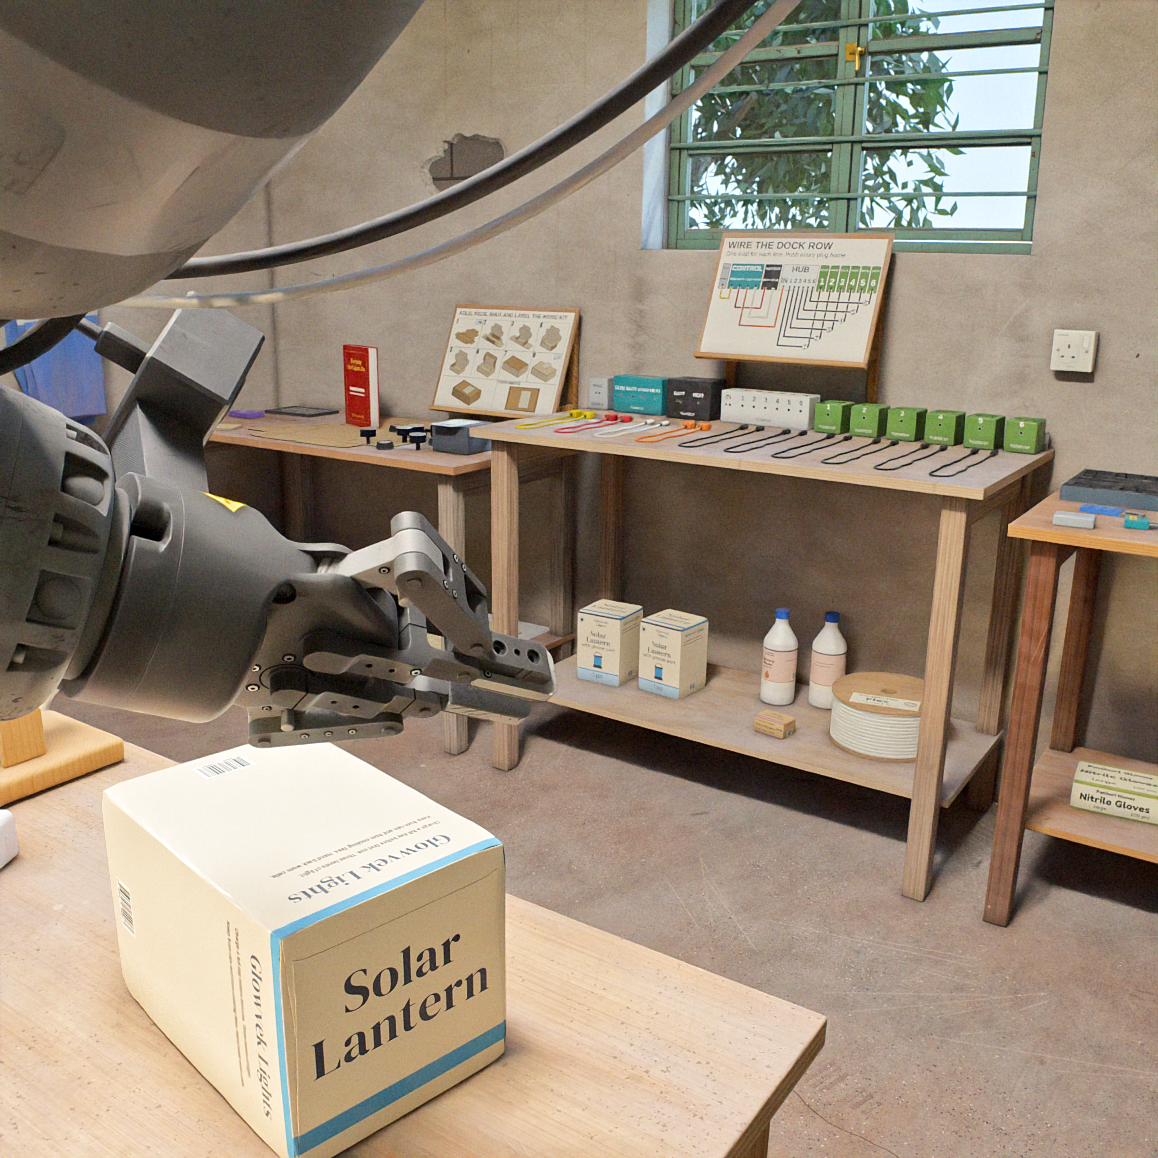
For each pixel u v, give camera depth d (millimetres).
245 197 217
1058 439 2506
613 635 2902
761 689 2845
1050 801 2325
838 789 2823
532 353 3150
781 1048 592
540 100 3066
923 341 2628
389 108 3363
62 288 201
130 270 209
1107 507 2145
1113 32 2267
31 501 304
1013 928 2225
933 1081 1797
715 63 234
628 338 3072
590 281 3100
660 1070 575
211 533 350
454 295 3377
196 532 346
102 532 320
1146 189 2299
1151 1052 1861
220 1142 520
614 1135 530
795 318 2667
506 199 3197
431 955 530
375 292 3549
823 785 2844
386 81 3348
